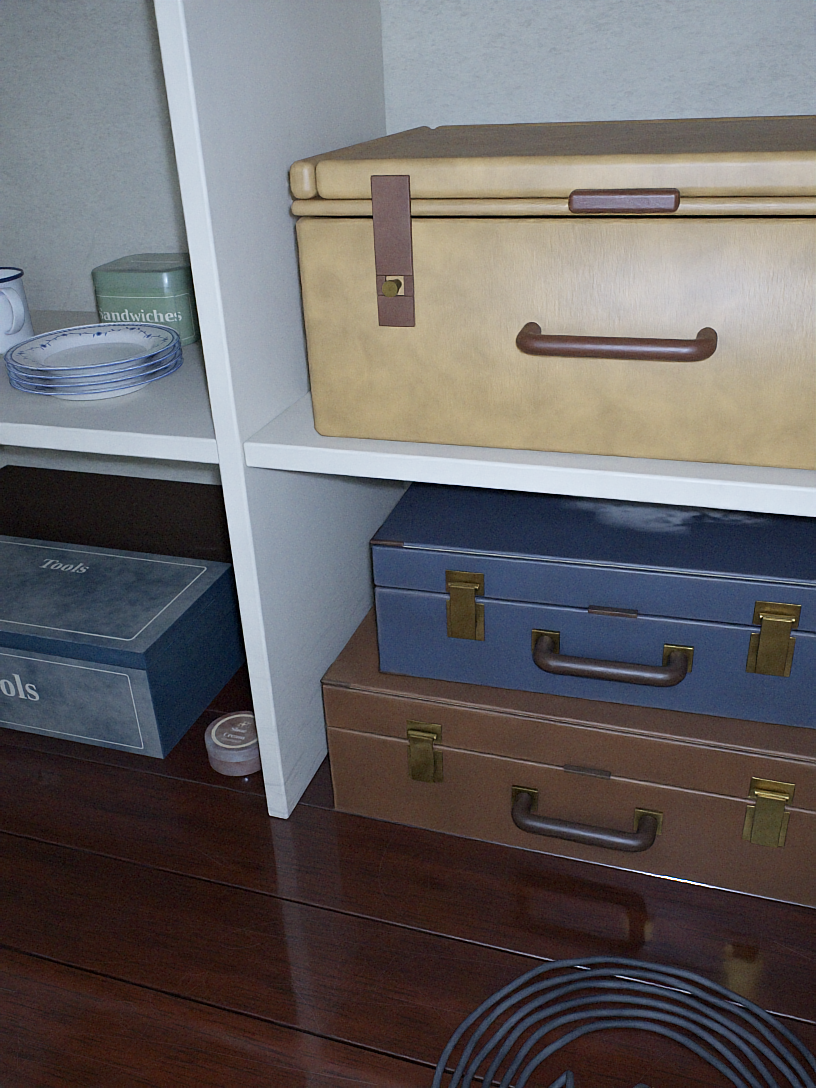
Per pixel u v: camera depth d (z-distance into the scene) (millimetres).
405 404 744
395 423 754
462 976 789
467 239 673
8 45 1111
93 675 1029
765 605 757
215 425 776
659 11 893
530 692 863
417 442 758
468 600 823
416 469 742
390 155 711
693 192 618
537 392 708
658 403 685
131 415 855
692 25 890
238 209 736
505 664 854
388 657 888
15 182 1189
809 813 792
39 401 904
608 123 897
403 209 671
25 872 914
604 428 705
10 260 1242
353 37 908
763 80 892
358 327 727
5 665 1067
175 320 1041
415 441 758
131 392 911
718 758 796
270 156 776
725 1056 713
